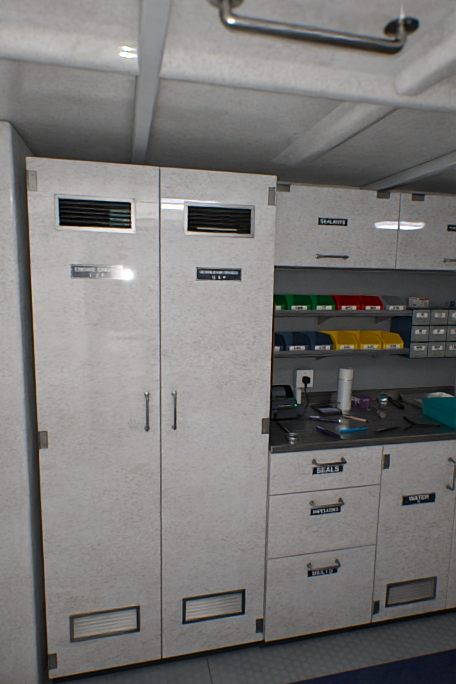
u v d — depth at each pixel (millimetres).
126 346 1448
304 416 1951
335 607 1776
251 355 1554
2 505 1407
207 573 1633
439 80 899
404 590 1854
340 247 1768
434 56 840
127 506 1525
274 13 739
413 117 1190
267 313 1546
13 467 1398
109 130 1337
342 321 2129
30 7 735
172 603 1616
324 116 1194
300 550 1700
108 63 837
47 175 1323
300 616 1743
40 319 1375
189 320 1485
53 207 1339
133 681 1637
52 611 1515
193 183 1426
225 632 1685
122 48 829
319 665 1719
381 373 2219
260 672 1684
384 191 1773
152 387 1487
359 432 1762
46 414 1419
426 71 876
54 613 1518
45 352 1392
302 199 1704
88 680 1638
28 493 1426
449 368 2310
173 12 742
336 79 933
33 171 1312
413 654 1778
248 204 1477
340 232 1759
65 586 1513
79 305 1396
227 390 1551
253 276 1515
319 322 2083
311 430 1776
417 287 2199
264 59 882
